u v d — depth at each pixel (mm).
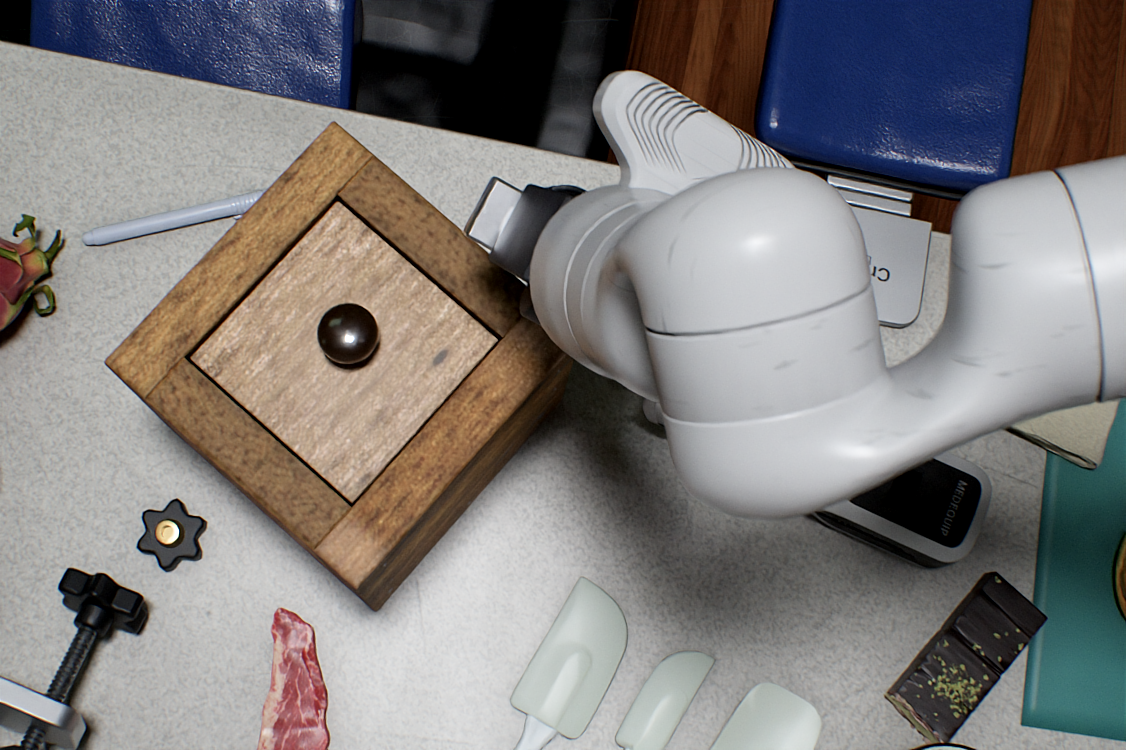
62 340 1008
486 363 836
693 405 466
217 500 994
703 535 1009
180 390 823
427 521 860
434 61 1316
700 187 465
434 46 1317
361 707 973
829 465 457
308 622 982
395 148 1048
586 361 609
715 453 465
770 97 1020
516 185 1048
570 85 1118
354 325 812
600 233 576
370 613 985
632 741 967
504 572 996
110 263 1020
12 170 1029
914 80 1039
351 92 1238
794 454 457
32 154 1032
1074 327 439
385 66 1300
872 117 1032
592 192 632
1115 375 447
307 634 971
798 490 461
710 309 451
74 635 971
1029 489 1028
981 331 449
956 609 1004
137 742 961
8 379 1001
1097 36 1908
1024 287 440
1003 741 994
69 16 1206
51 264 1018
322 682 965
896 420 459
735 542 1009
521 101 1369
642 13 1876
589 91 1117
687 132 622
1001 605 989
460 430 828
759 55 1874
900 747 989
